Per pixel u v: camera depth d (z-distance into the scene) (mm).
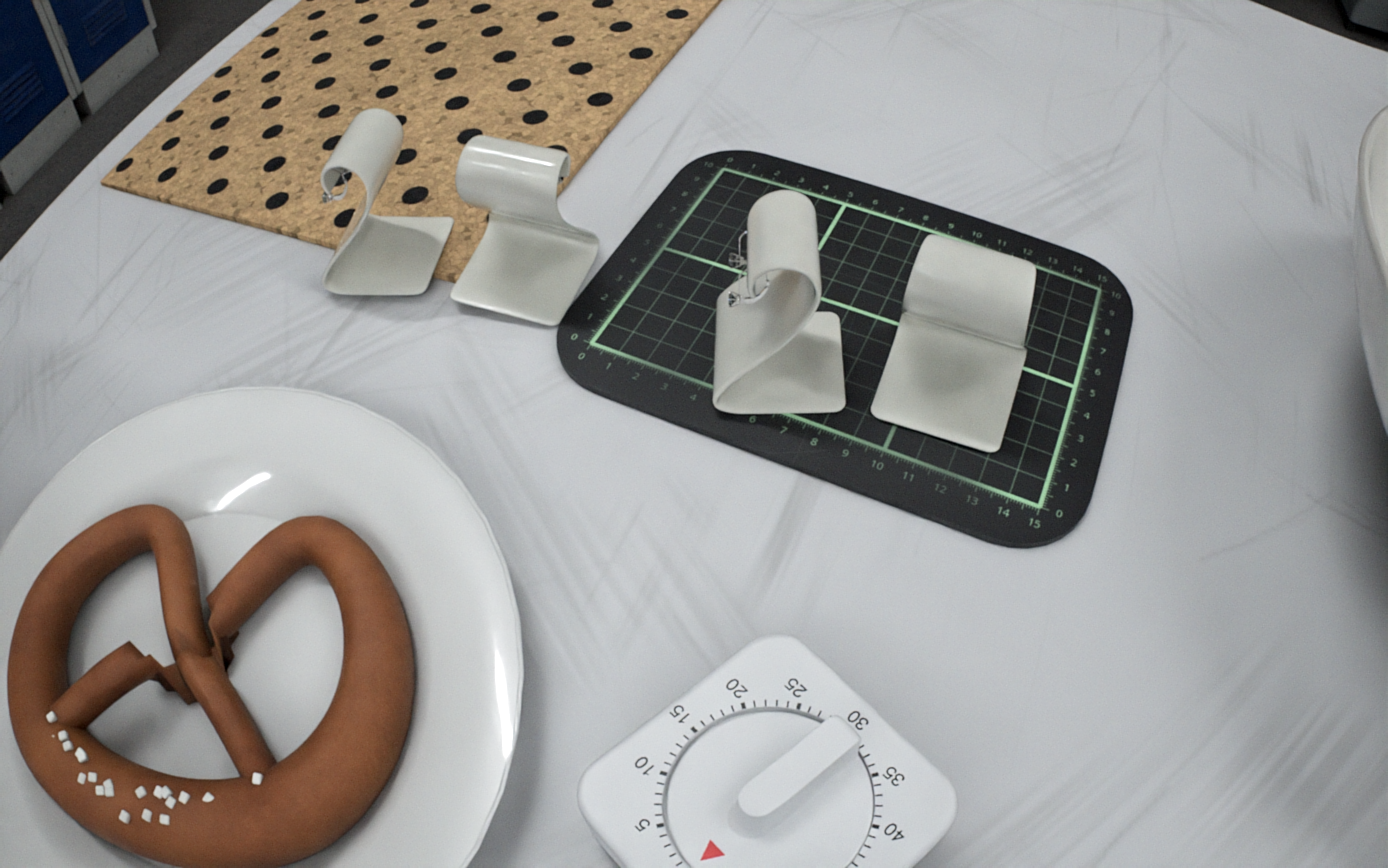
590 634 257
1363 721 215
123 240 377
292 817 195
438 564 251
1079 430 287
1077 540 266
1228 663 236
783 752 206
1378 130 245
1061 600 255
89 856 196
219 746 228
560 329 322
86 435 307
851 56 428
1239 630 242
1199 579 254
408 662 231
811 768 192
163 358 329
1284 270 335
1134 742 225
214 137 416
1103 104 405
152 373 324
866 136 388
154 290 354
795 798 192
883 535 272
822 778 196
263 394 288
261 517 275
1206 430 288
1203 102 410
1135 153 381
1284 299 324
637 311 326
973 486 277
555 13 460
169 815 188
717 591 263
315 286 347
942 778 199
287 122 416
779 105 404
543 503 284
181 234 375
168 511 263
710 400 301
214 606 240
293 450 278
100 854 198
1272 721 221
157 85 1924
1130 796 215
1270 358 306
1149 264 337
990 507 272
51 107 1742
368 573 243
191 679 222
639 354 314
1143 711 230
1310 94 425
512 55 435
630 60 426
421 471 268
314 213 370
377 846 203
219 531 272
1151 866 201
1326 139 397
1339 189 370
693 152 384
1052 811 216
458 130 398
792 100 406
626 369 310
